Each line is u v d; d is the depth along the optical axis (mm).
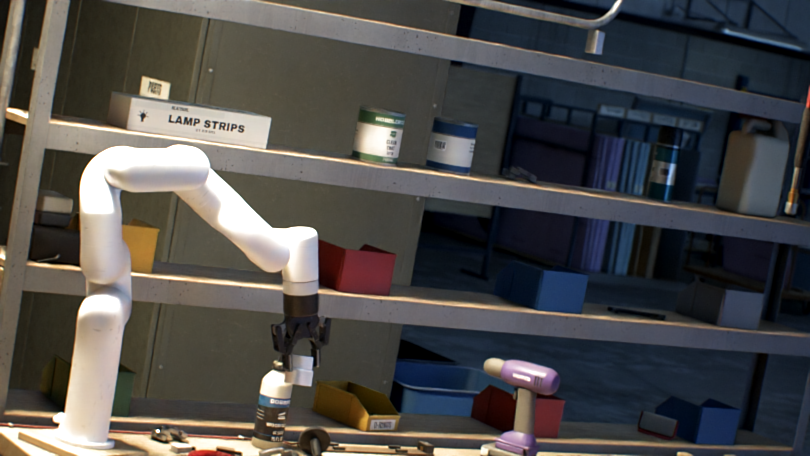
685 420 5269
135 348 5939
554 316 4835
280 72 5950
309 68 6002
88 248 3916
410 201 6290
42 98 4001
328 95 6055
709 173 21615
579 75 4743
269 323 6089
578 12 20240
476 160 15851
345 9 6032
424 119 6263
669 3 21084
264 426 4305
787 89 22044
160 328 5885
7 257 4047
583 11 20266
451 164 4661
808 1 22194
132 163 3856
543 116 18711
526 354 12429
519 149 18510
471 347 12306
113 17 6302
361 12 6065
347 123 6111
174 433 4225
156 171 3877
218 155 4253
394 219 6270
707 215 5050
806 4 22187
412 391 6493
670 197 5112
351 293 4539
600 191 5062
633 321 4979
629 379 12159
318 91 6034
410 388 6493
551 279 4853
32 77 6819
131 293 4198
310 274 4109
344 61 6064
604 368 12429
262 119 4351
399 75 6182
